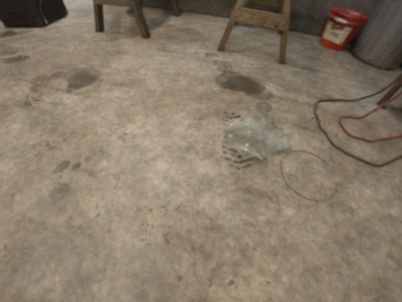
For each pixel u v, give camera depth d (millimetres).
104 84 938
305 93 999
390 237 519
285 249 491
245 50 1309
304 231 525
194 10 1845
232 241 500
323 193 608
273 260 473
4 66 1028
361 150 749
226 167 656
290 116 859
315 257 480
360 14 1372
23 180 570
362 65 1338
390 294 425
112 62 1092
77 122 753
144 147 690
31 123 735
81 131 722
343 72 1221
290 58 1285
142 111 816
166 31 1468
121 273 434
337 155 722
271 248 492
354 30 1334
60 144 674
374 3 1372
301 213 560
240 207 565
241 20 1066
